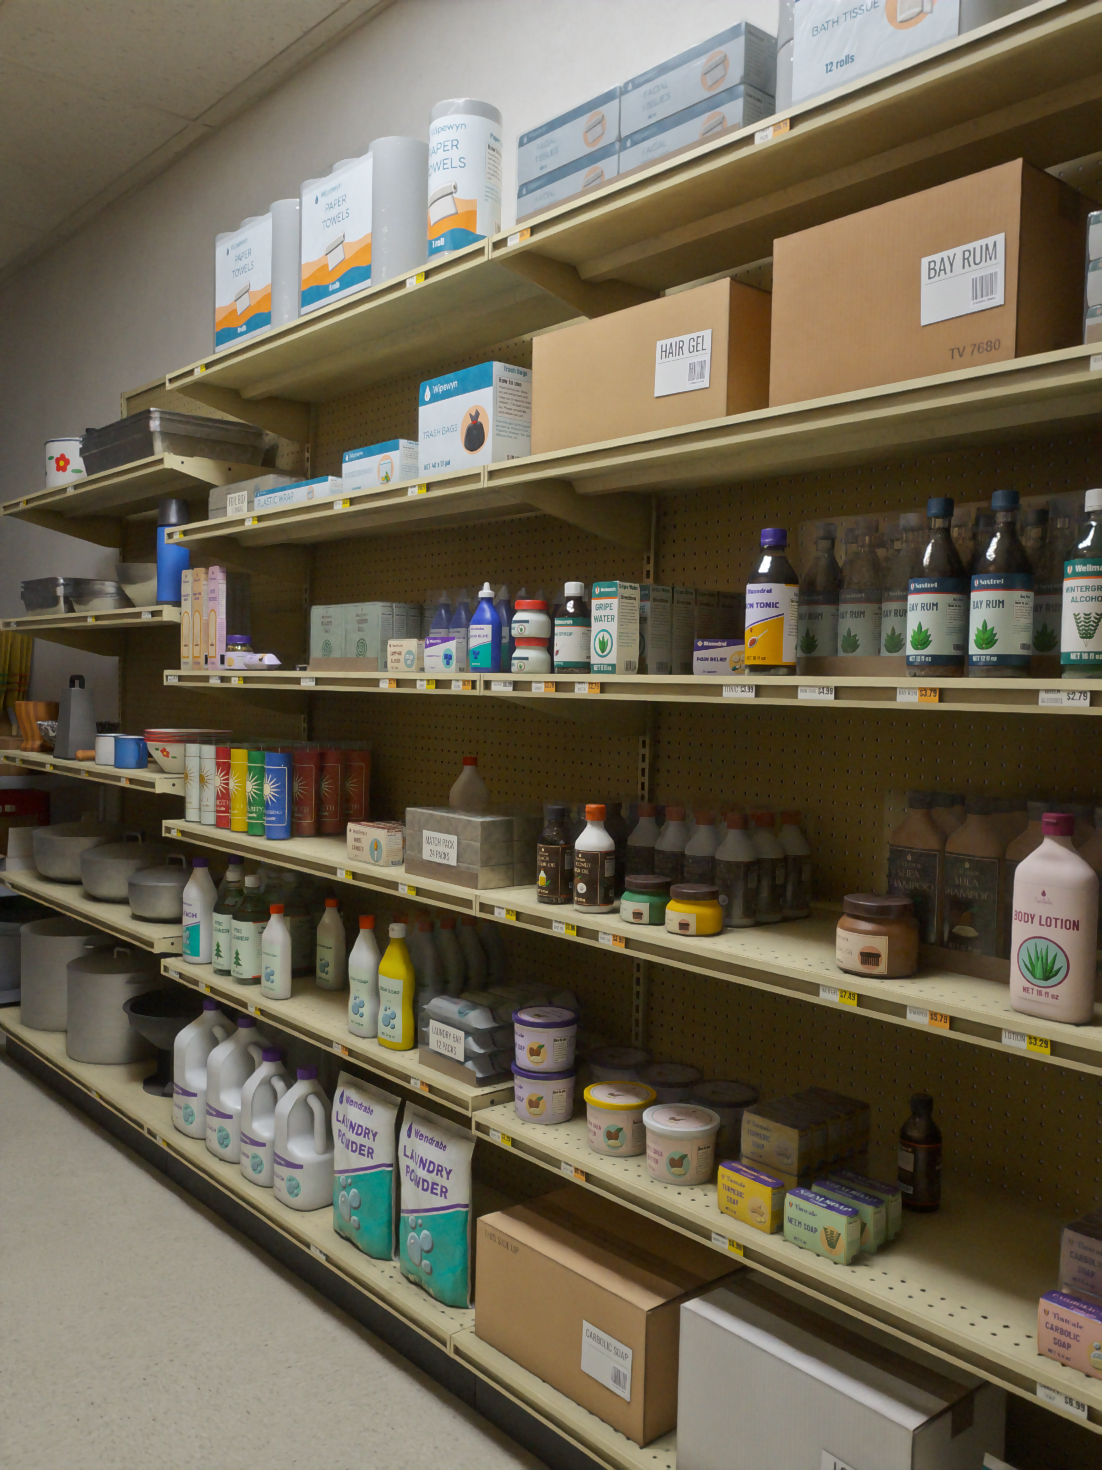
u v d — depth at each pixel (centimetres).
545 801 242.7
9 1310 230.7
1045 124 145.2
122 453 315.3
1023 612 131.2
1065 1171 163.0
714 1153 173.3
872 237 142.4
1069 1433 163.0
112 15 300.1
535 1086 192.6
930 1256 150.6
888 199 173.2
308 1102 244.8
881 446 160.7
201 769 279.5
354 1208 224.5
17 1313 229.7
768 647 155.3
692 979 213.4
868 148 157.1
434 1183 207.7
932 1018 134.4
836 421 143.0
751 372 162.5
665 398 167.7
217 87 335.5
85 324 442.4
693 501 212.0
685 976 214.7
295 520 239.4
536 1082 192.5
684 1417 162.9
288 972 255.2
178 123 357.3
